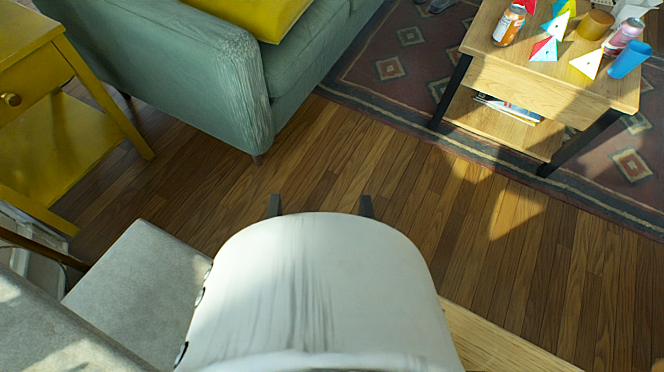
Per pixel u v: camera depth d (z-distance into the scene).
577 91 1.016
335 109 1.486
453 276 1.139
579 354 1.038
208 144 1.352
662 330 1.090
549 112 1.132
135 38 0.889
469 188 1.320
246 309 0.077
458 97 1.426
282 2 0.970
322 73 1.354
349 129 1.434
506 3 1.210
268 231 0.097
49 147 1.097
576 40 1.124
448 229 1.225
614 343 1.061
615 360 1.036
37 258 0.973
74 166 1.067
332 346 0.067
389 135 1.430
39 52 0.803
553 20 1.115
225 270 0.091
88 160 1.082
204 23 0.808
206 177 1.275
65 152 1.091
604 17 1.092
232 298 0.081
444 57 1.698
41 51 0.805
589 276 1.167
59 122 1.150
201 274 0.675
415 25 1.817
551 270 1.170
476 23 1.138
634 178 1.385
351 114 1.477
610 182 1.367
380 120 1.462
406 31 1.786
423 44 1.740
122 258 0.681
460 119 1.363
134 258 0.683
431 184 1.319
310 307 0.074
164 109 1.183
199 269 0.680
